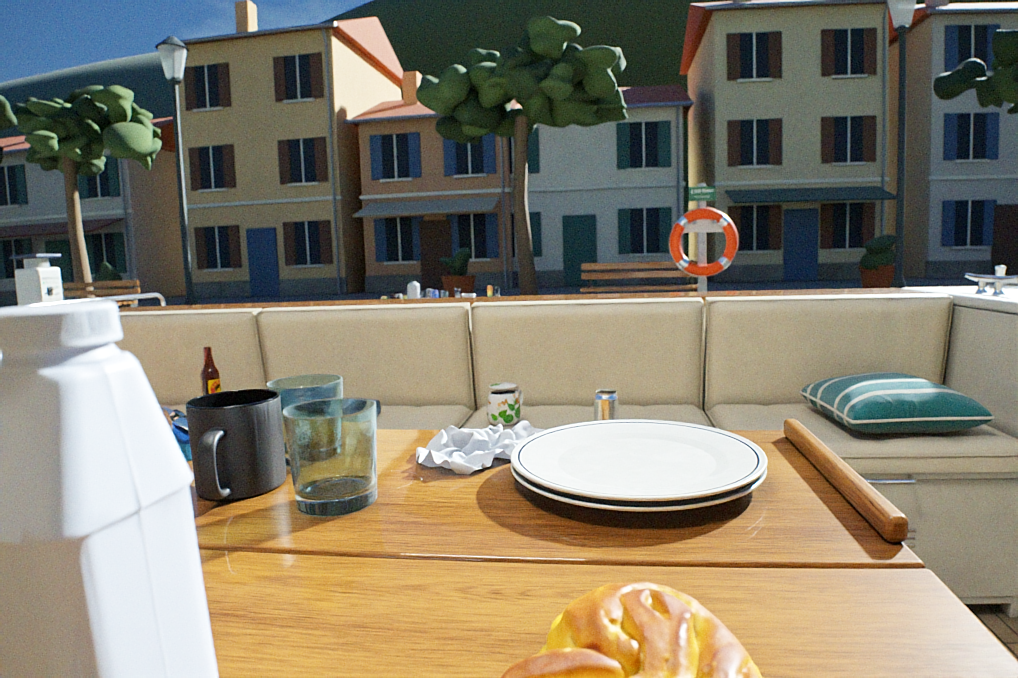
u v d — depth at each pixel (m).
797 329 1.922
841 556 0.451
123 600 0.195
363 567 0.461
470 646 0.365
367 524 0.538
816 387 1.806
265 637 0.376
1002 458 1.484
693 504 0.513
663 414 1.897
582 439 0.704
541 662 0.278
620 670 0.276
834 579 0.420
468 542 0.498
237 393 0.667
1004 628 1.511
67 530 0.178
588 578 0.437
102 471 0.190
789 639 0.358
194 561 0.227
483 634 0.376
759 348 1.952
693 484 0.552
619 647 0.284
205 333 2.164
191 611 0.224
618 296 2.210
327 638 0.375
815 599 0.398
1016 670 0.317
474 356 2.092
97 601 0.186
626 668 0.279
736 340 1.953
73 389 0.186
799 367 1.953
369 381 2.136
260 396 0.669
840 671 0.328
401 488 0.623
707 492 0.515
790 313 1.912
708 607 0.395
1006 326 1.621
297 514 0.562
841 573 0.427
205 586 0.436
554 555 0.472
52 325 0.185
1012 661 0.325
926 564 1.557
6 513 0.177
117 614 0.193
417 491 0.614
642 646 0.285
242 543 0.504
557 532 0.512
